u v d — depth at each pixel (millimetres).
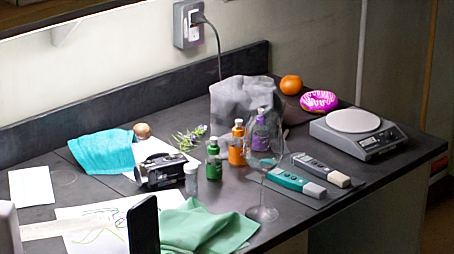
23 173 1793
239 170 1853
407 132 2070
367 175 1855
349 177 1795
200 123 2071
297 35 2484
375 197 2239
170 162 1766
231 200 1732
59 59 1855
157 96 2110
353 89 2807
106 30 1932
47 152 1896
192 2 2073
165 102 2139
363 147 1909
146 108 2095
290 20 2435
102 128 2005
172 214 1601
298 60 2529
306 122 2100
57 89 1881
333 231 2402
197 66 2182
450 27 3167
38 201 1682
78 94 1935
